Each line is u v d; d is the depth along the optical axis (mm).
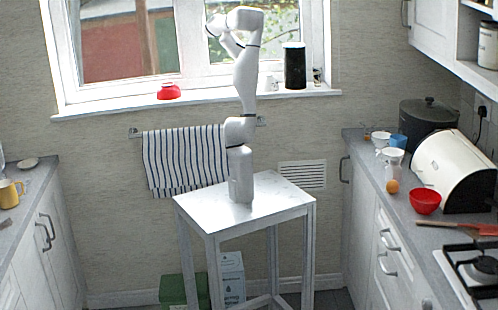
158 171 2405
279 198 2113
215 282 2081
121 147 2412
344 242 2659
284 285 2903
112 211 2611
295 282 2895
